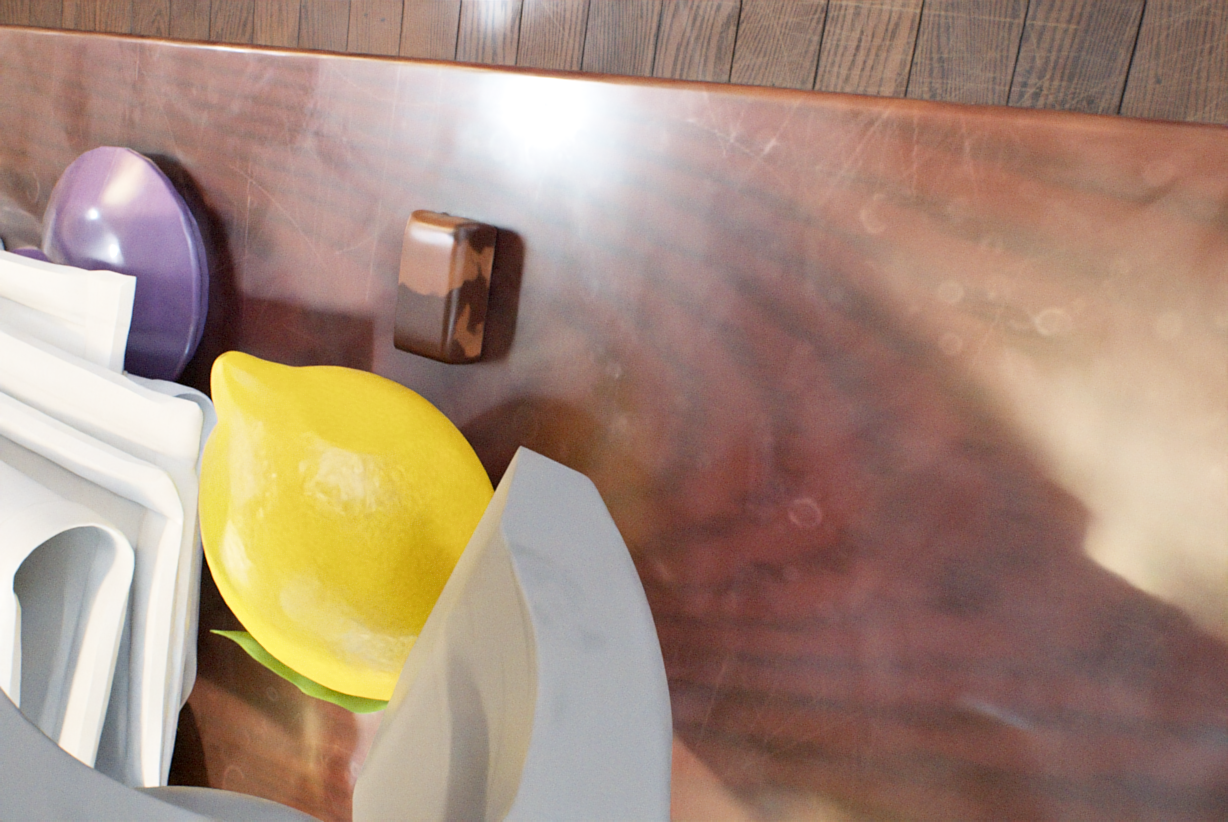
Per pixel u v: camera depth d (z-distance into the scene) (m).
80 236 0.283
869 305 0.186
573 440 0.225
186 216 0.275
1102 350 0.167
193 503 0.216
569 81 0.215
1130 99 0.715
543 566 0.133
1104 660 0.172
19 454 0.242
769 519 0.202
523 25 0.976
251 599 0.193
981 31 0.761
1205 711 0.165
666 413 0.212
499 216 0.229
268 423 0.190
